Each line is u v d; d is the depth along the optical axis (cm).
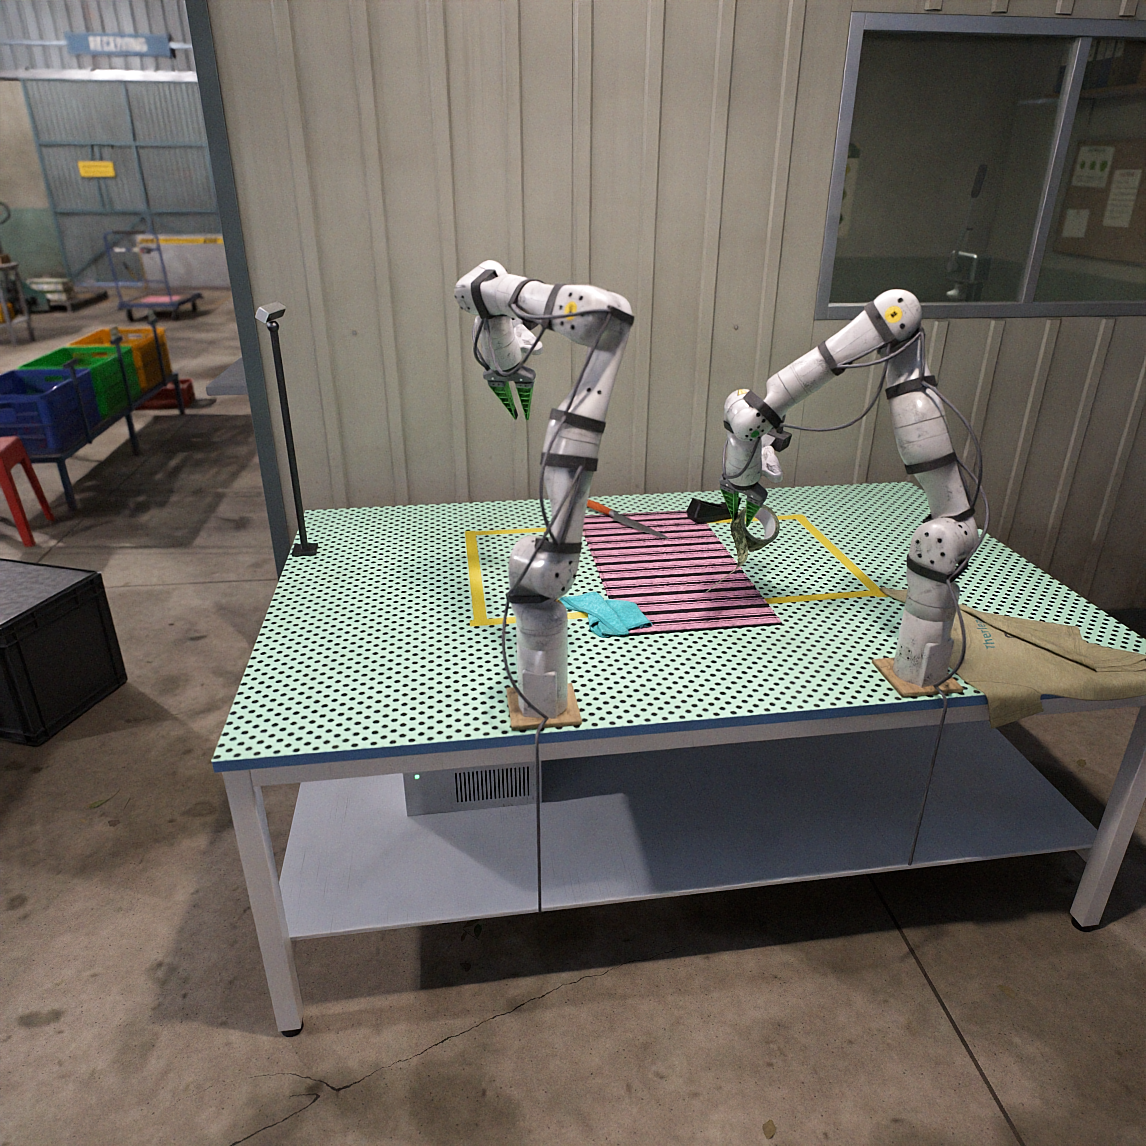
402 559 219.7
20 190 1180.5
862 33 230.1
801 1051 175.2
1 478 389.2
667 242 247.2
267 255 235.4
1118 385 284.6
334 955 195.6
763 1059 173.6
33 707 261.2
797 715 160.3
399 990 187.5
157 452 533.6
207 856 223.2
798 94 234.9
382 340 248.2
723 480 184.8
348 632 185.3
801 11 225.8
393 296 244.1
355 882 184.7
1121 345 278.6
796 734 163.5
